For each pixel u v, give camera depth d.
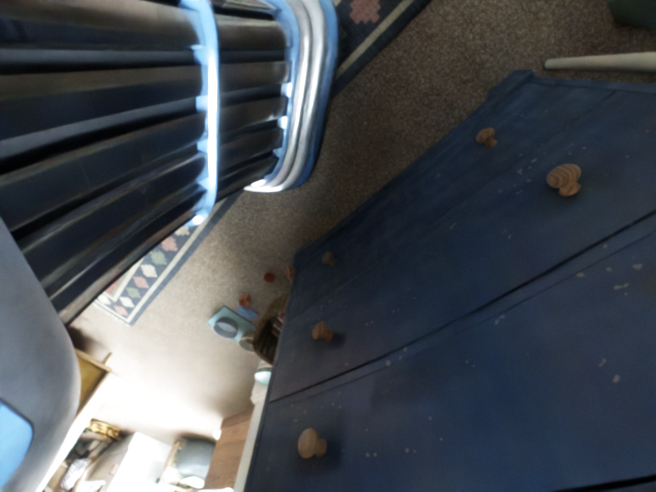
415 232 0.519
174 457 2.376
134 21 0.162
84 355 1.434
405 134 0.707
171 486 2.244
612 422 0.163
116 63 0.175
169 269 1.073
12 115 0.107
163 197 0.244
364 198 0.826
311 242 0.905
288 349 0.592
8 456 0.093
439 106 0.657
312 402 0.421
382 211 0.685
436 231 0.471
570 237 0.272
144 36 0.172
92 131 0.171
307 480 0.323
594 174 0.292
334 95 0.666
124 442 2.727
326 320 0.556
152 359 1.560
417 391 0.301
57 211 0.159
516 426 0.206
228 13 0.313
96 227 0.173
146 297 1.199
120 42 0.155
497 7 0.523
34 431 0.107
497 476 0.193
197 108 0.275
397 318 0.409
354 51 0.604
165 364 1.574
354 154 0.753
